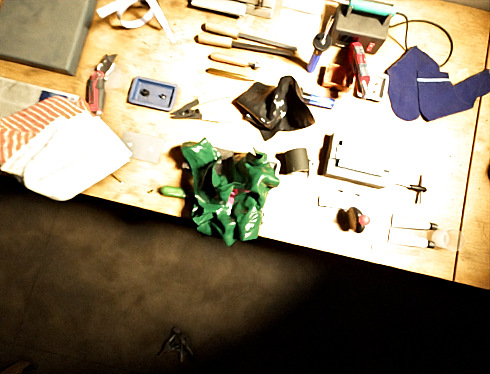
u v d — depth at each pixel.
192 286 1.372
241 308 1.361
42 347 1.337
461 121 0.539
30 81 0.544
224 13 0.563
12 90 0.541
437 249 0.511
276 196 0.520
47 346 1.337
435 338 1.350
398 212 0.518
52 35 0.525
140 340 1.342
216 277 1.378
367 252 0.509
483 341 1.349
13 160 0.453
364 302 1.367
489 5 0.555
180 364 1.330
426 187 0.524
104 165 0.491
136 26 0.553
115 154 0.496
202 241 1.398
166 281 1.374
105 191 0.520
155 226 1.405
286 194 0.521
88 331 1.346
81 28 0.532
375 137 0.534
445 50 0.555
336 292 1.372
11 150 0.457
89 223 1.405
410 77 0.543
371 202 0.520
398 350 1.342
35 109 0.492
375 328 1.353
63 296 1.364
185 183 0.522
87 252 1.388
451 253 0.510
